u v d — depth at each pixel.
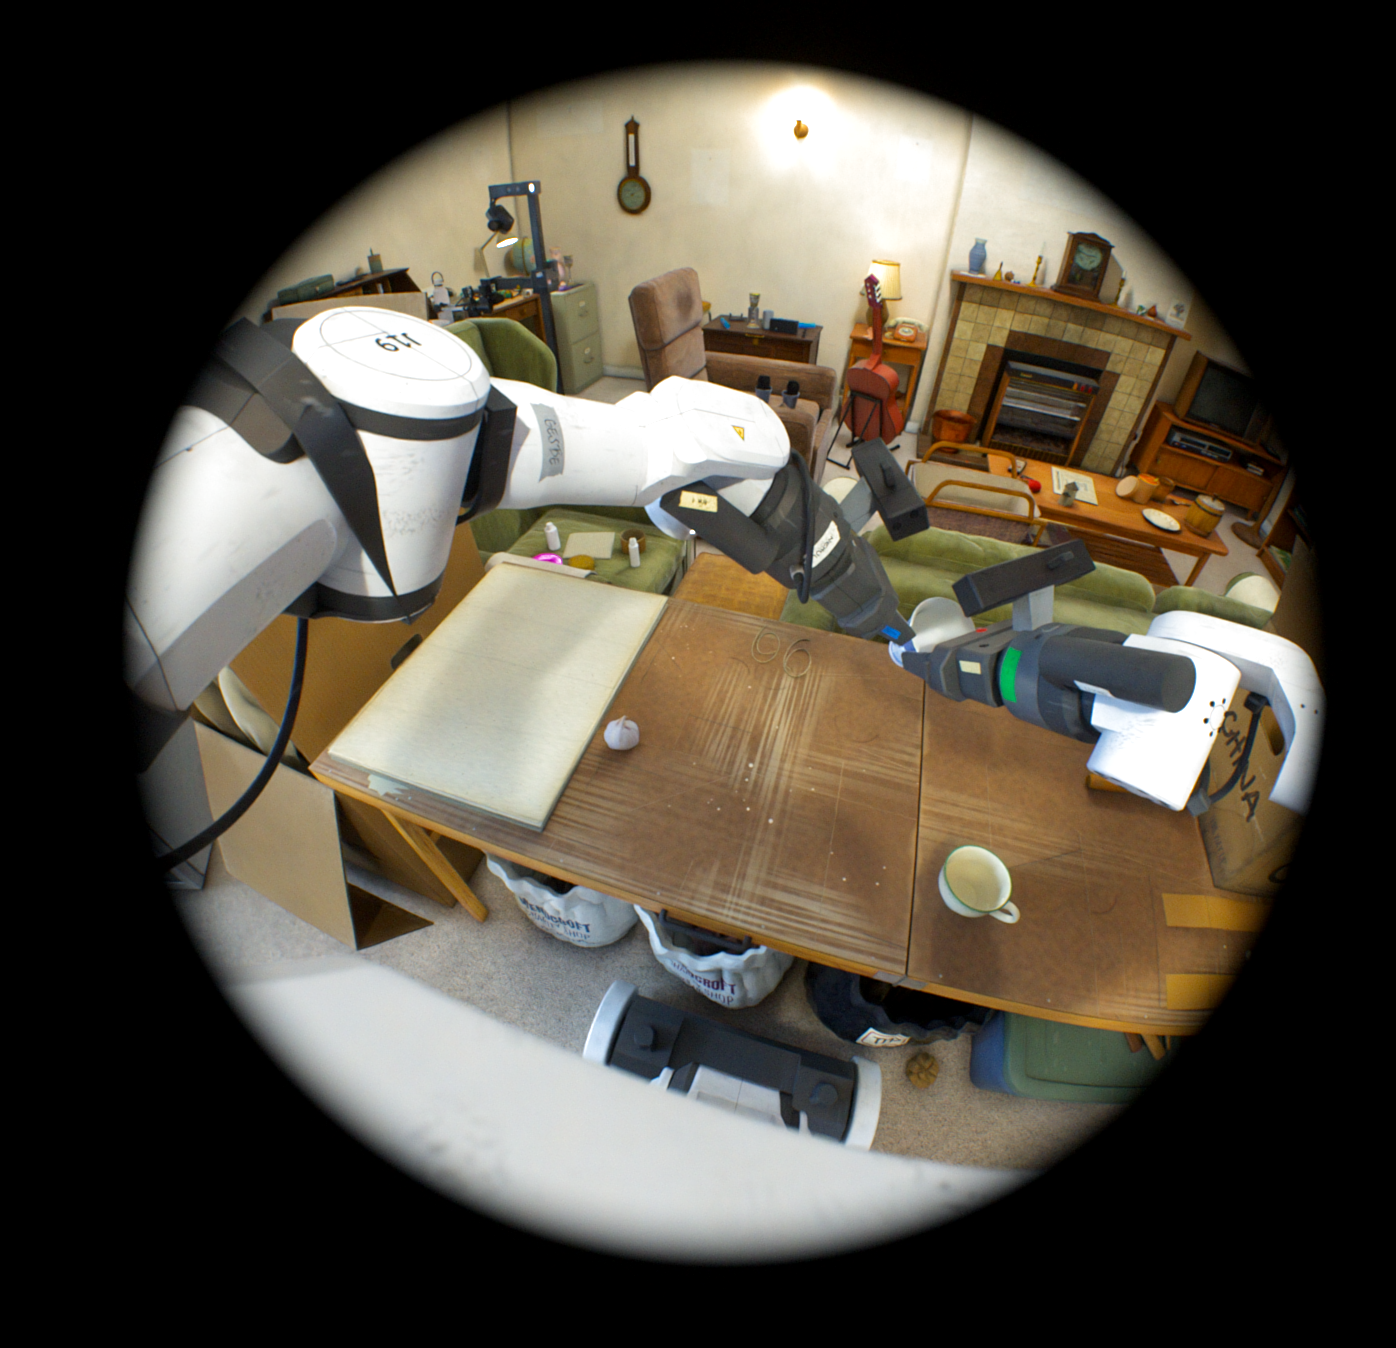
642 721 0.825
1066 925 0.617
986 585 0.392
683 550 1.750
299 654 0.249
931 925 0.620
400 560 0.229
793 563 0.441
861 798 0.743
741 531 0.393
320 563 0.193
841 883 0.656
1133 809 0.734
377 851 1.096
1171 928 0.606
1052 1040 0.883
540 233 1.961
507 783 0.714
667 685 0.879
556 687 0.839
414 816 0.710
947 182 2.695
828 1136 0.857
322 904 0.967
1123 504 2.091
